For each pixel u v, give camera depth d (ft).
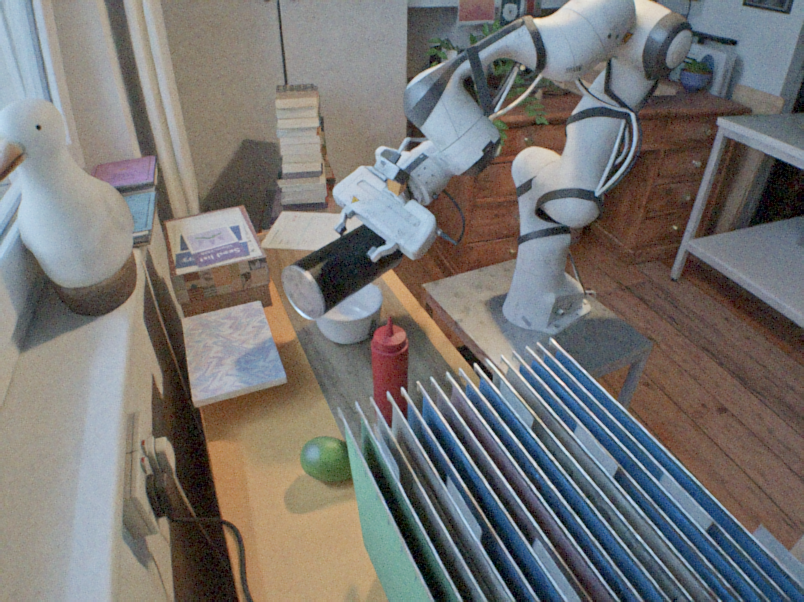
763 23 7.095
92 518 1.580
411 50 7.539
